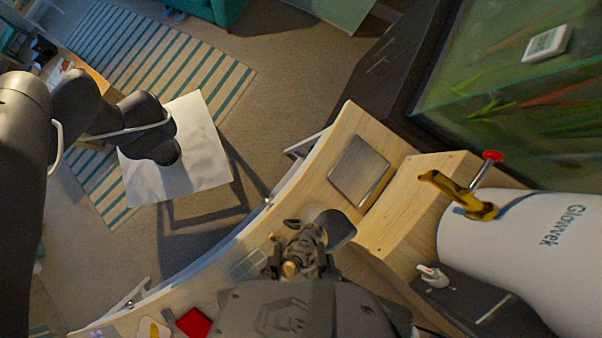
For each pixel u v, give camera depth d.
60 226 1.707
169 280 0.892
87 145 1.479
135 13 1.857
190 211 1.116
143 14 1.793
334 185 0.263
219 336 0.065
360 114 0.252
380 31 0.515
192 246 1.032
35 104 0.164
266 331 0.052
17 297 0.095
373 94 0.319
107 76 1.851
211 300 0.355
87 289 1.343
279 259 0.115
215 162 0.632
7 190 0.097
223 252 0.403
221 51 1.250
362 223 0.191
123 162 0.860
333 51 0.734
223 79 1.203
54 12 2.933
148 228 1.243
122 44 1.847
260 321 0.061
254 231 0.362
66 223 1.676
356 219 0.208
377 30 0.528
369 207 0.195
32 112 0.150
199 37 1.384
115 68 1.818
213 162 0.636
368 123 0.234
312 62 0.828
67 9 2.706
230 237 0.794
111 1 2.145
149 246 1.195
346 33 0.674
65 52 1.601
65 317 1.356
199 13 1.237
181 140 0.732
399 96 0.198
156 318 0.413
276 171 0.867
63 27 2.605
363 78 0.441
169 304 0.413
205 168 0.648
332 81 0.728
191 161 0.687
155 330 0.391
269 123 0.958
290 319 0.051
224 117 1.145
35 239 0.110
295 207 0.317
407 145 0.161
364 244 0.157
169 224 1.168
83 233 1.540
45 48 1.601
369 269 0.154
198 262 0.843
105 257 1.355
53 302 1.485
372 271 0.148
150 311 0.433
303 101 0.841
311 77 0.824
